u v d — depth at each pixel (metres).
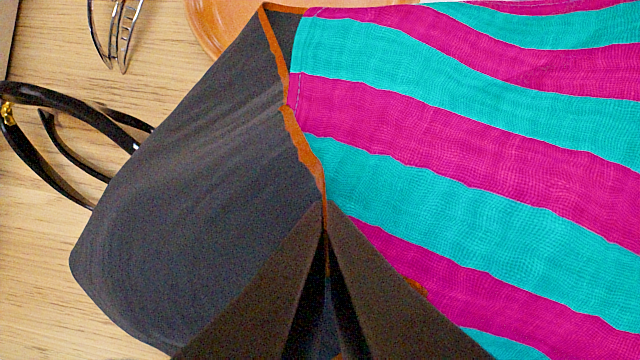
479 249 0.128
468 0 0.196
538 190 0.123
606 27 0.151
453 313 0.137
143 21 0.322
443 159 0.136
